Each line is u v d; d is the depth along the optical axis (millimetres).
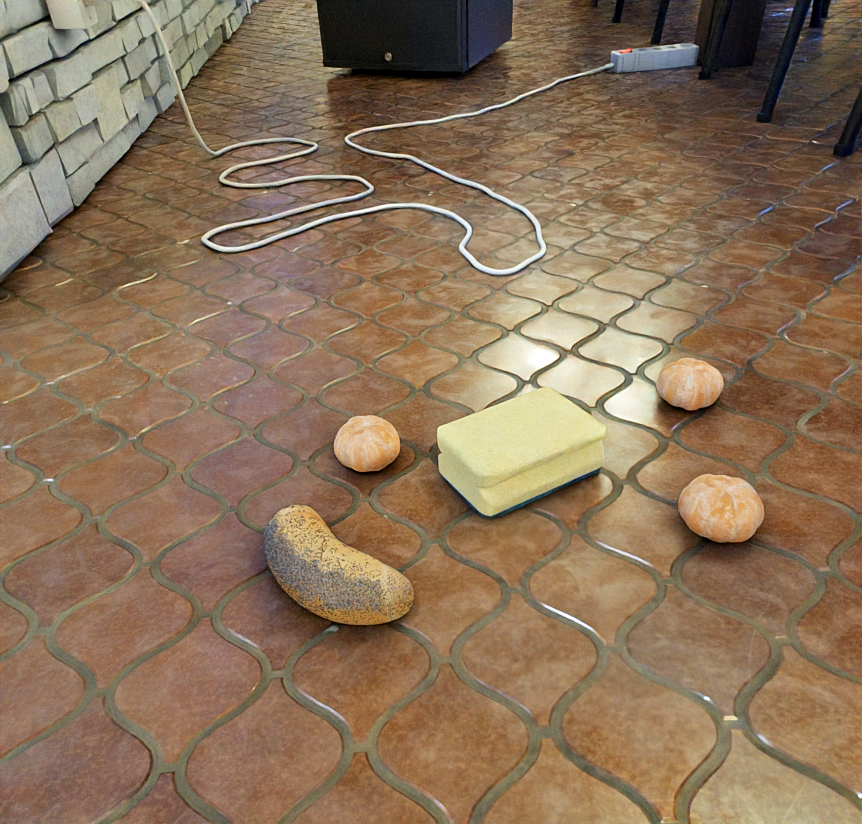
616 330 924
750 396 794
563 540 634
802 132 1529
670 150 1492
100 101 1480
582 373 845
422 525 653
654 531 637
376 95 1984
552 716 504
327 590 550
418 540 639
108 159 1502
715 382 759
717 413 772
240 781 477
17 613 596
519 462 637
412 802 461
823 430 743
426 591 592
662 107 1750
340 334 942
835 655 537
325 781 475
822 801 459
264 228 1247
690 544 624
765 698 511
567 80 2022
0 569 635
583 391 815
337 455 705
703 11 2079
